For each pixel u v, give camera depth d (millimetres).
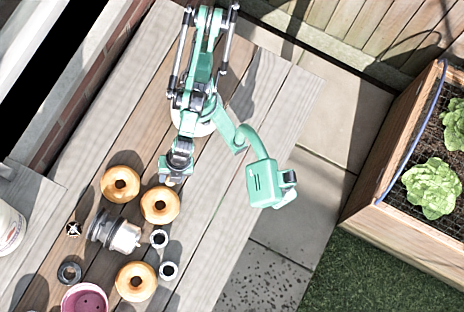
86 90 1692
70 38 1488
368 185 2331
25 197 1321
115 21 1529
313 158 2650
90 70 1643
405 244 2346
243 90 1787
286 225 2562
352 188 2632
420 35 2360
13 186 1324
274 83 1803
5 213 1141
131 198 1649
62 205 1650
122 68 1768
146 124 1732
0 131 1411
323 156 2657
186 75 1351
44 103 1439
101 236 1570
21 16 1426
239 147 1635
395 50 2518
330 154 2663
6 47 1402
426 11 2211
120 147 1707
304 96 1801
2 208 1135
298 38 2781
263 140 1753
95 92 1776
